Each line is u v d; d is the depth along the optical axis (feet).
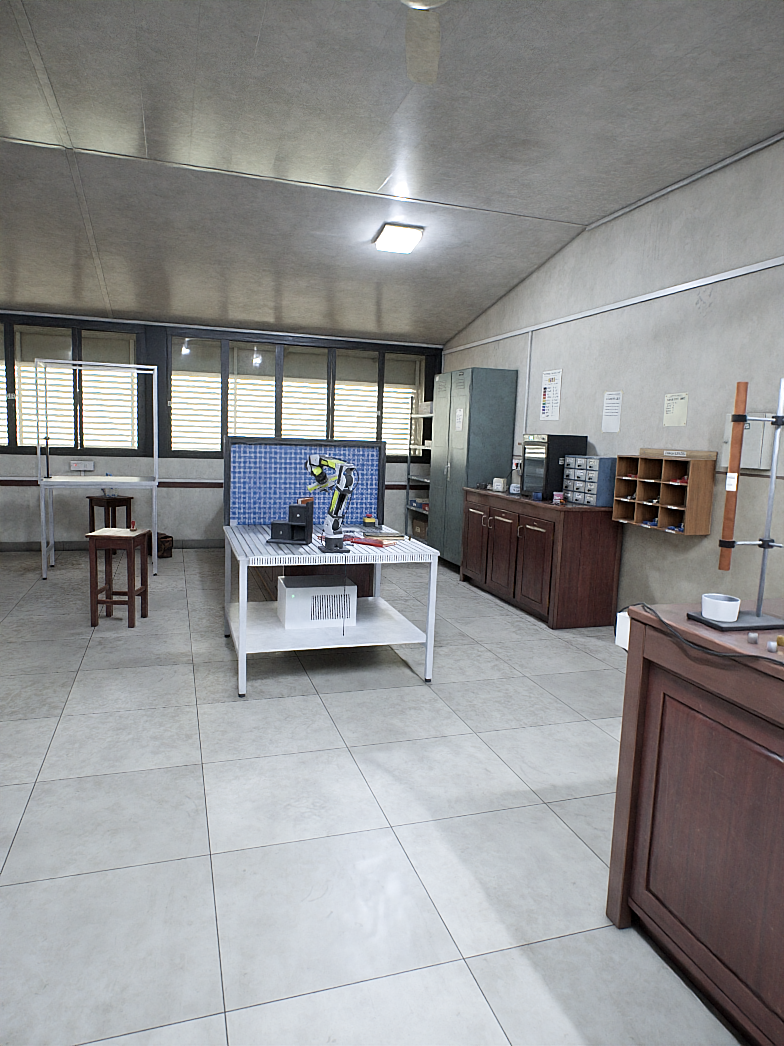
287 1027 4.915
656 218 14.684
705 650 4.965
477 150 12.762
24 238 16.924
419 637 12.057
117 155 13.565
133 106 11.492
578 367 17.521
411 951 5.683
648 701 5.730
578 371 17.522
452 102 10.965
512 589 17.252
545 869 6.835
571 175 13.799
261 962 5.508
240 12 8.796
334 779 8.463
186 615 15.619
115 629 14.352
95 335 25.520
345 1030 4.907
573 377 17.741
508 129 11.850
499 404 20.504
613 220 16.111
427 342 25.826
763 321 12.041
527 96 10.686
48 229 16.506
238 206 15.665
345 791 8.189
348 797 8.056
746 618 5.388
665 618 5.476
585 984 5.402
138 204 15.469
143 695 10.887
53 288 19.991
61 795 7.874
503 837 7.359
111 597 15.269
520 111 11.184
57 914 5.962
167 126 12.212
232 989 5.231
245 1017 4.986
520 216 16.400
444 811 7.829
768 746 4.577
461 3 8.453
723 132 11.666
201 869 6.643
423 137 12.290
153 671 11.971
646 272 15.000
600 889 6.558
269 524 14.172
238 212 15.932
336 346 24.969
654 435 14.773
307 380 28.403
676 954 5.416
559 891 6.508
